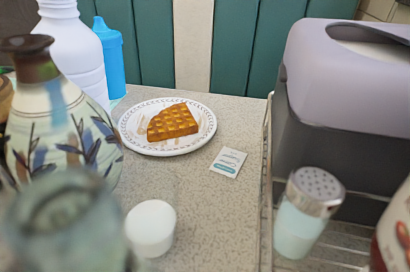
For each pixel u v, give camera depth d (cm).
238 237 27.1
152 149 36.3
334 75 16.4
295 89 19.4
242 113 48.8
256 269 21.1
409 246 12.7
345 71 16.0
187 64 94.9
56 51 28.4
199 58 92.7
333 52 17.9
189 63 94.6
